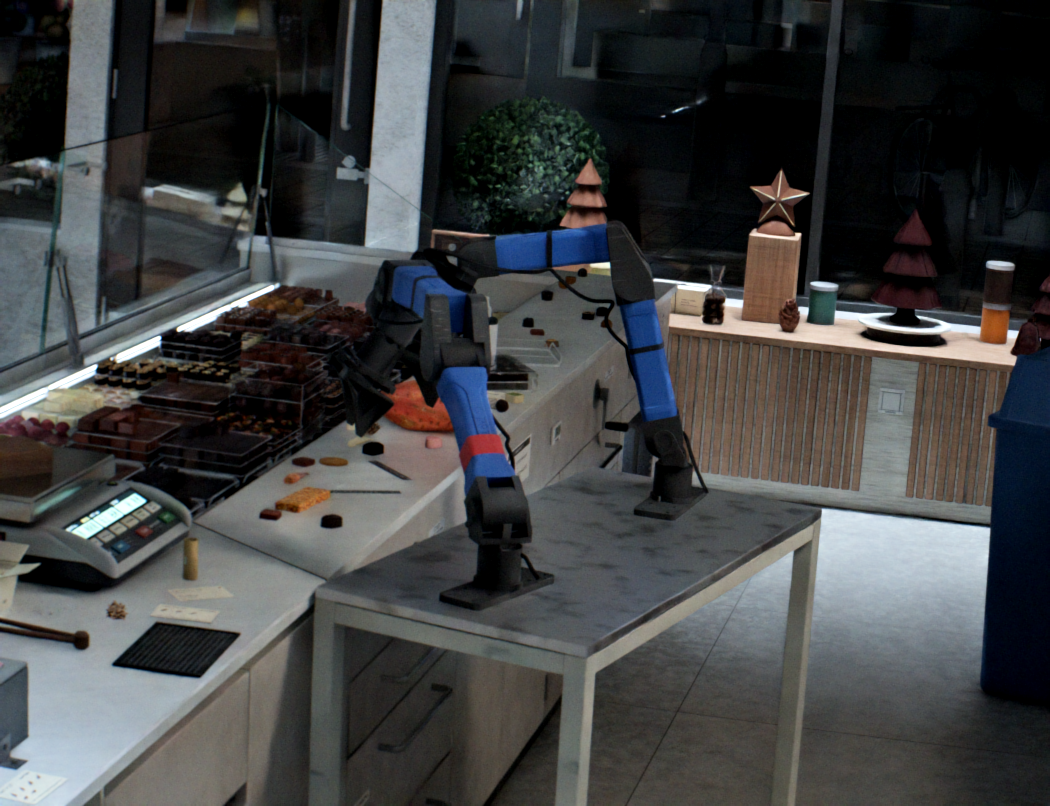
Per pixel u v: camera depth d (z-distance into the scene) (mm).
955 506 7629
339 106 8148
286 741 3285
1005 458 5835
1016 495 5839
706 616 6364
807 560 4007
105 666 2888
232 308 5731
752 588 6667
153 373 4945
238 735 3070
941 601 6724
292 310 5824
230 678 3054
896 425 7608
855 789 5209
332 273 6157
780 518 3929
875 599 6681
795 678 4040
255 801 3164
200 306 5762
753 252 7806
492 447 3395
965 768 5407
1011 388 5821
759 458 7655
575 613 3304
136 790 2705
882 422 7610
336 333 5613
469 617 3233
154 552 3300
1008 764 5459
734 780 5189
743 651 6099
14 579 3060
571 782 3197
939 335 7787
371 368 3694
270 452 4521
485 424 3418
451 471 4050
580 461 5236
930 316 8179
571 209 7889
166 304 5578
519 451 4613
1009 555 5868
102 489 3390
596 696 5638
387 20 8059
